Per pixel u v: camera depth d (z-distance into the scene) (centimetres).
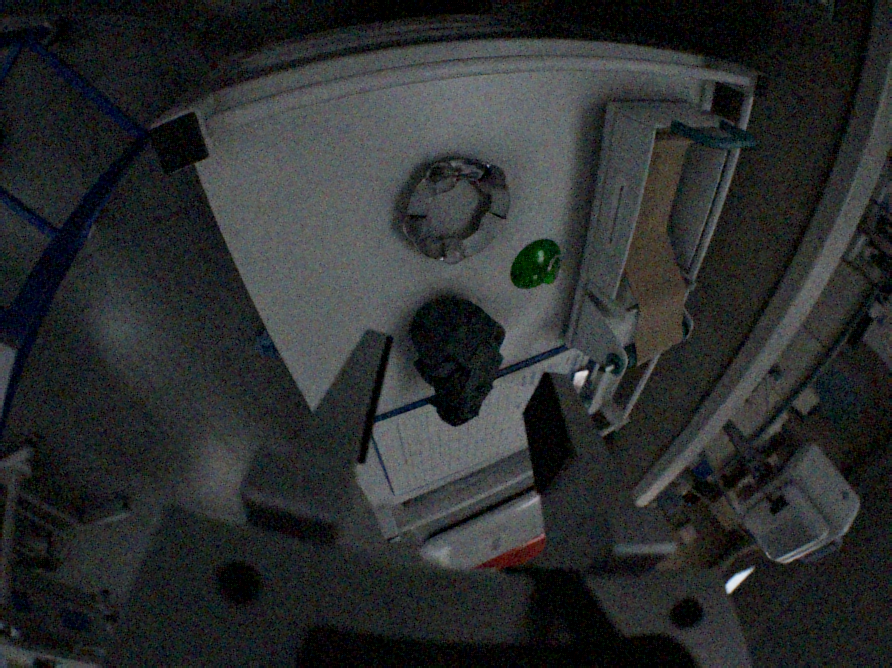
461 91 22.0
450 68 16.3
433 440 48.5
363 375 9.1
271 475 5.8
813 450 60.7
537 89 23.7
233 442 156.3
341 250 26.3
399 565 5.0
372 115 20.9
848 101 20.3
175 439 139.5
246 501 5.4
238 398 141.3
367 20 76.9
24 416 93.0
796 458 61.3
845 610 118.8
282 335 28.8
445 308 31.6
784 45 23.8
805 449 61.8
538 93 23.9
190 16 28.6
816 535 51.2
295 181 21.6
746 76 23.5
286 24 69.7
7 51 33.6
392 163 23.6
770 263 37.8
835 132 23.4
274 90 17.5
